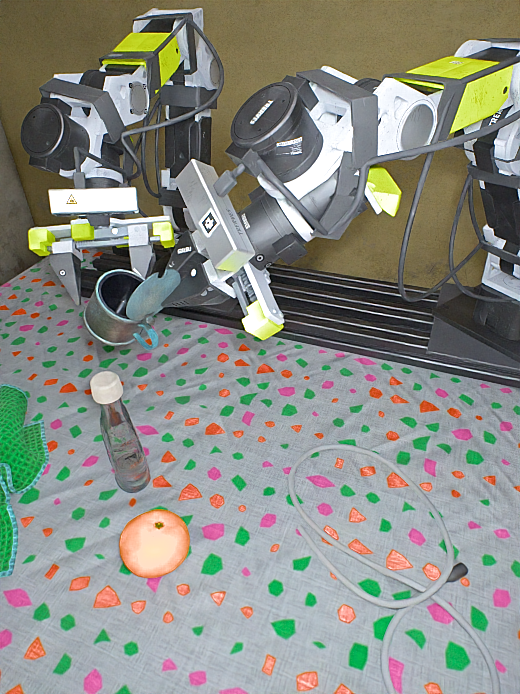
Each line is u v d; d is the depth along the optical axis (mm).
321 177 380
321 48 1815
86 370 783
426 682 432
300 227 418
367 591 496
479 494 580
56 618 485
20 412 663
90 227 583
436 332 753
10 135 2539
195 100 736
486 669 439
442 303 815
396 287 872
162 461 634
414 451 634
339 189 389
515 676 434
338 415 688
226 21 1875
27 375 778
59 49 2176
